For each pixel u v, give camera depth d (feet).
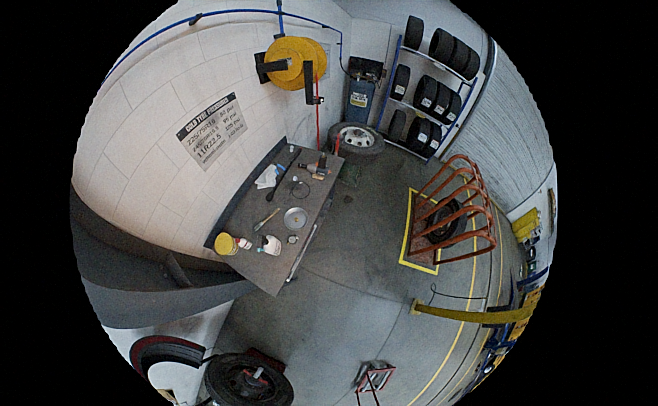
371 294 4.401
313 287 4.679
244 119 2.308
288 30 1.413
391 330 3.469
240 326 3.703
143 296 0.344
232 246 2.346
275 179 3.383
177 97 0.833
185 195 1.722
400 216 5.910
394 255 5.079
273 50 1.348
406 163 7.593
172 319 0.660
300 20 1.293
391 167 7.382
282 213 2.945
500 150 2.778
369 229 5.698
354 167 5.937
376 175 7.079
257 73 1.774
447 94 2.988
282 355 3.144
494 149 3.280
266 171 3.522
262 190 3.242
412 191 6.567
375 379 2.078
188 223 1.920
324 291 4.591
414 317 3.565
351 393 1.706
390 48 3.493
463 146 5.541
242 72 1.539
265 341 3.458
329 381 2.332
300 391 1.943
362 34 3.328
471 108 3.140
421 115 5.146
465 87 2.421
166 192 1.319
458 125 4.853
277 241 2.373
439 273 4.343
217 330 3.220
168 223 1.457
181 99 0.914
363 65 5.055
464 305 2.979
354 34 3.506
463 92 2.811
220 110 1.678
